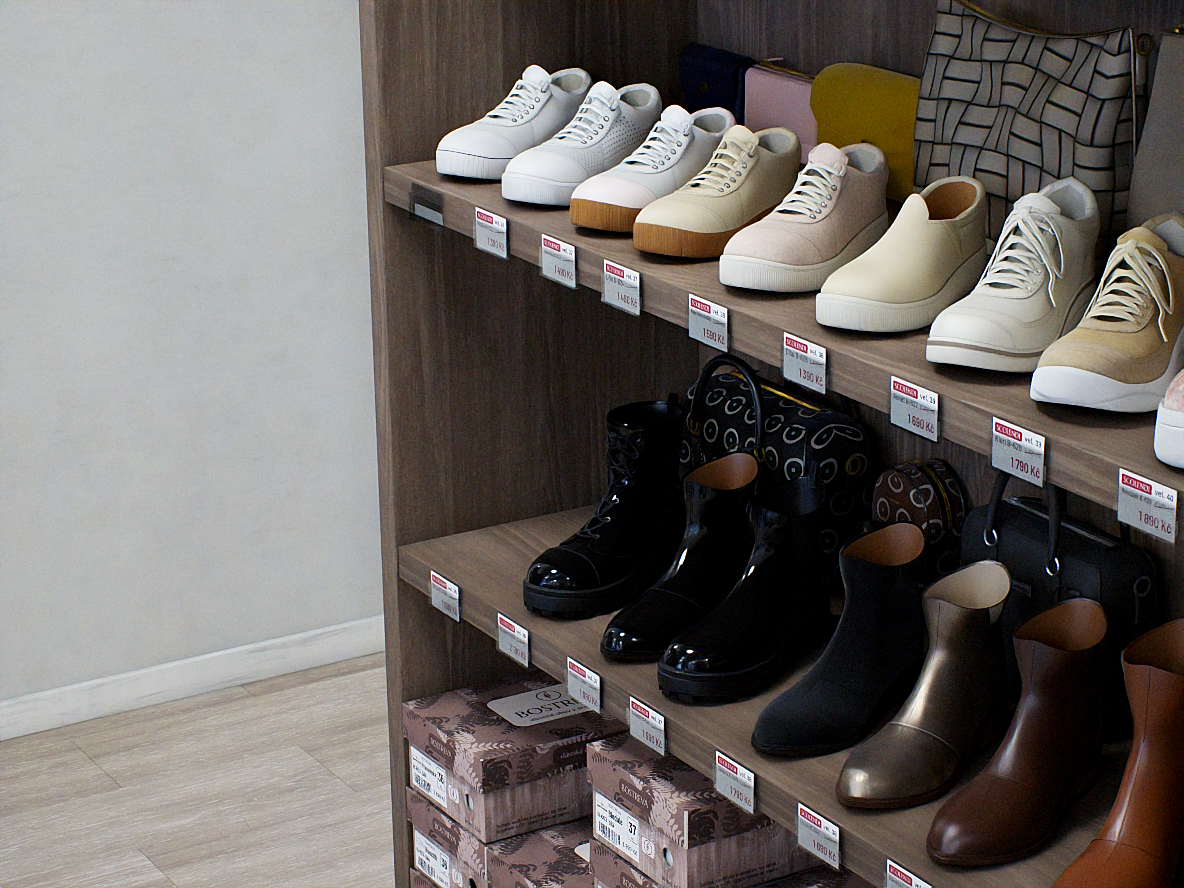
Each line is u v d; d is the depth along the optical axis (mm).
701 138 3078
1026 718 2720
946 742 2804
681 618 3135
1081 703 2749
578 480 3578
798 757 2878
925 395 2488
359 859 3864
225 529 4360
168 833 3947
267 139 4226
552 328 3500
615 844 3127
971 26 2894
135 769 4146
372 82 3301
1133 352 2398
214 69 4154
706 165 3089
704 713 2984
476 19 3336
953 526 3167
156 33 4094
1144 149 2671
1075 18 2896
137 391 4225
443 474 3475
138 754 4194
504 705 3514
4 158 4027
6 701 4238
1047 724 2719
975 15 2894
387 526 3476
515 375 3491
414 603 3502
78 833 3951
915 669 3009
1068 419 2399
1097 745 2791
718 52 3423
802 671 3085
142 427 4244
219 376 4287
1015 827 2654
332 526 4455
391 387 3406
